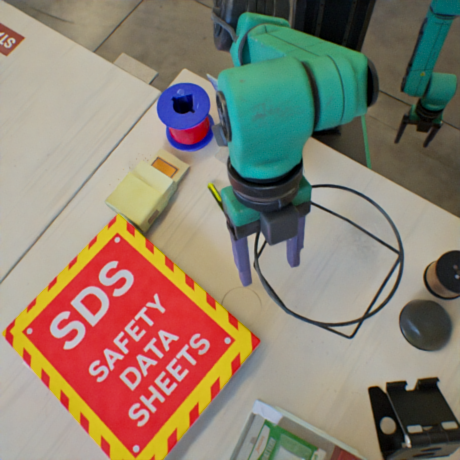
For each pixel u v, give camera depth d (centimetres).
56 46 90.3
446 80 102.7
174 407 59.5
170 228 74.3
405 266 69.0
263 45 43.2
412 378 63.4
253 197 37.9
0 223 77.3
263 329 67.4
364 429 61.6
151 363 61.7
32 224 76.7
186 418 58.9
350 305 67.6
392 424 61.5
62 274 67.3
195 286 64.9
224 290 70.0
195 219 74.6
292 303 68.4
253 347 61.3
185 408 59.3
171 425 58.7
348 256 70.3
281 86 30.7
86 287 66.3
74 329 64.3
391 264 69.3
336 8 101.5
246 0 52.4
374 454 60.4
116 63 88.0
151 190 71.9
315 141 77.9
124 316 64.3
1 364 68.7
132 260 67.1
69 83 86.7
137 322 63.8
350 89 31.9
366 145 151.6
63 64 88.5
